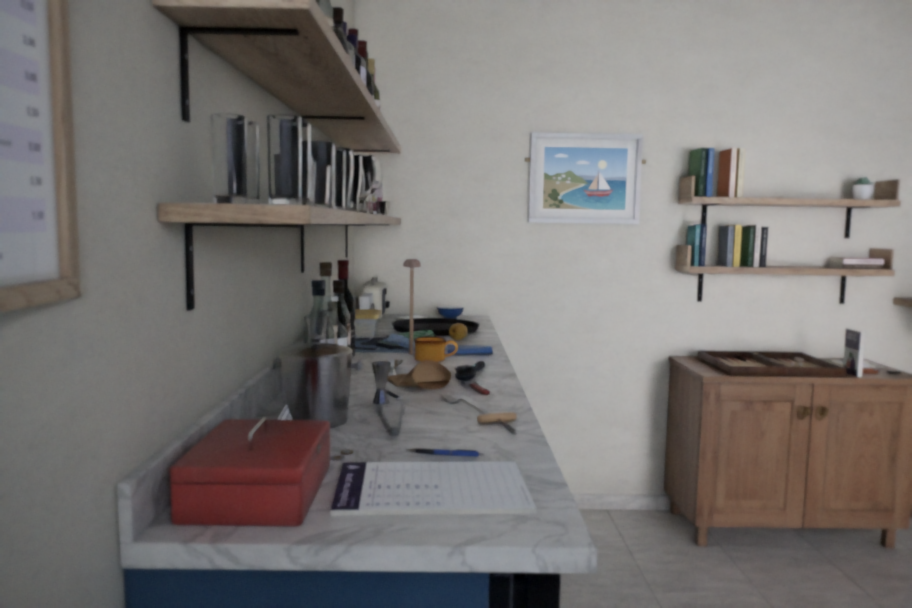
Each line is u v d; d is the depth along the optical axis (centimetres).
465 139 325.9
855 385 295.7
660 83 323.9
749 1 320.2
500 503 107.1
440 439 141.2
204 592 95.6
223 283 137.0
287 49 126.0
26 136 70.4
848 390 295.9
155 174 104.3
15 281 69.1
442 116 324.7
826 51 323.0
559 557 94.5
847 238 332.0
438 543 95.2
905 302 326.3
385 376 167.5
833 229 332.2
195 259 121.5
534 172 325.8
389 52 321.2
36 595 75.2
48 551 77.4
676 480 326.8
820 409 296.4
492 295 334.2
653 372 339.1
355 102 180.3
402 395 176.8
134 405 98.4
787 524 302.3
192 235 117.9
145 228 101.1
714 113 325.7
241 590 95.7
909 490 301.1
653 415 341.5
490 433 145.8
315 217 109.0
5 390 69.4
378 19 319.6
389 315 329.7
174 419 113.1
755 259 317.7
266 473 98.5
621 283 334.1
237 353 146.9
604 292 334.5
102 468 89.4
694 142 327.0
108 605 91.6
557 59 322.3
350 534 97.5
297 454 104.6
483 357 229.2
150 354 103.5
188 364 118.9
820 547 308.1
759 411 296.7
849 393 296.0
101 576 89.6
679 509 340.5
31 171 71.4
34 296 70.3
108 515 91.2
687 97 324.7
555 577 99.1
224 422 120.6
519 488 113.3
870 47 323.0
